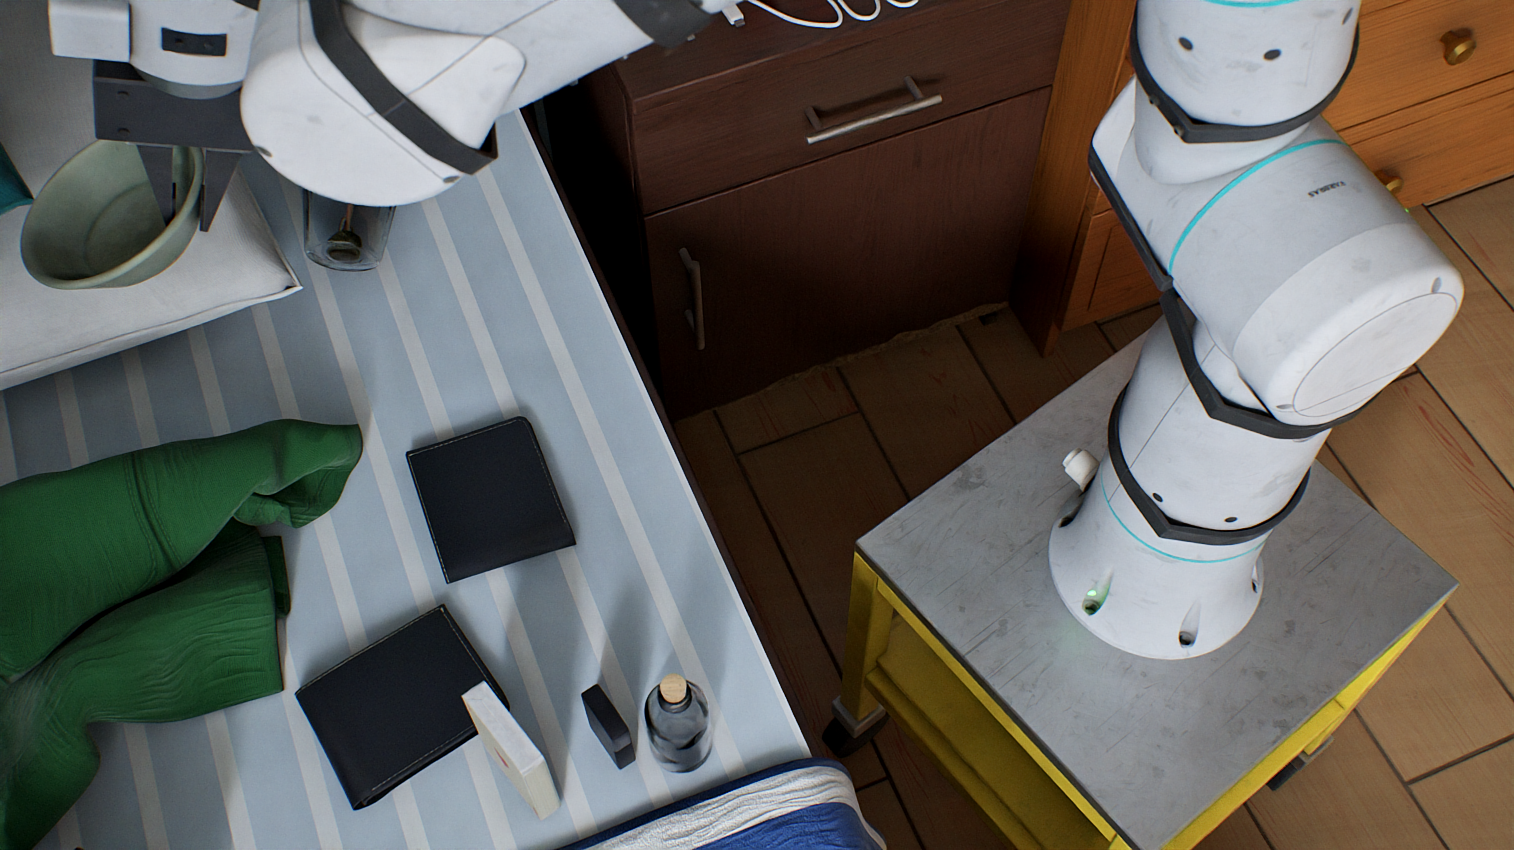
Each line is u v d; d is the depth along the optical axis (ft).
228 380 3.693
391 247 3.913
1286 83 2.350
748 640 3.299
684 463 4.108
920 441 5.560
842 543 5.337
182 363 3.720
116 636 3.098
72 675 3.051
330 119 2.026
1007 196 5.098
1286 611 3.678
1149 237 2.806
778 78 4.195
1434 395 5.636
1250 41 2.263
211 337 3.763
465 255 3.892
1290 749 4.215
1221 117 2.434
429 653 3.260
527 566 3.402
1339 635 3.642
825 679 5.062
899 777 4.876
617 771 3.144
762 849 3.033
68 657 3.074
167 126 2.716
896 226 4.984
